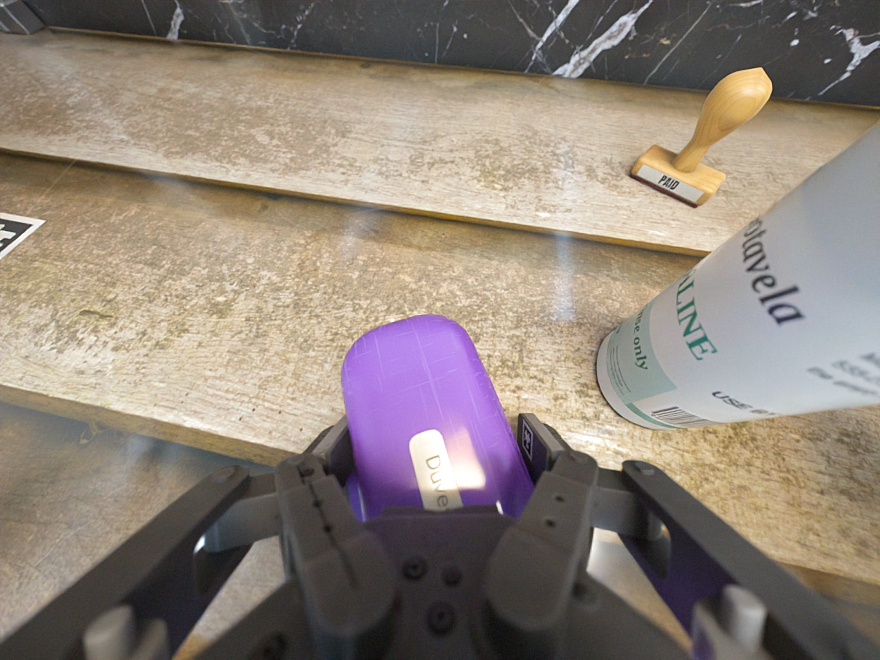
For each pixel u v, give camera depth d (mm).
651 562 76
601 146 258
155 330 174
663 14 262
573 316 178
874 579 121
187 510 68
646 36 276
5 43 353
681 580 65
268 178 238
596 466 88
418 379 115
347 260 198
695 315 94
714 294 88
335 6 301
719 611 53
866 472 139
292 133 267
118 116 279
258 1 310
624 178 238
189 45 350
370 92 300
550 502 65
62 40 357
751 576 53
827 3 239
